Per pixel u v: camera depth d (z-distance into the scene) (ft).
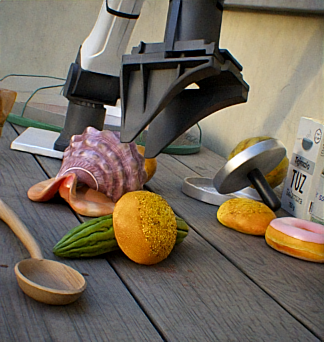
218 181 3.710
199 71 2.518
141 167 3.132
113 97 4.200
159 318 2.078
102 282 2.265
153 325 2.063
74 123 4.233
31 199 3.043
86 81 4.112
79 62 4.130
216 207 3.657
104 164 3.038
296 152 3.916
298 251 2.986
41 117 4.831
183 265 2.612
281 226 3.054
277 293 2.512
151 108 2.611
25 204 2.974
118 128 4.911
